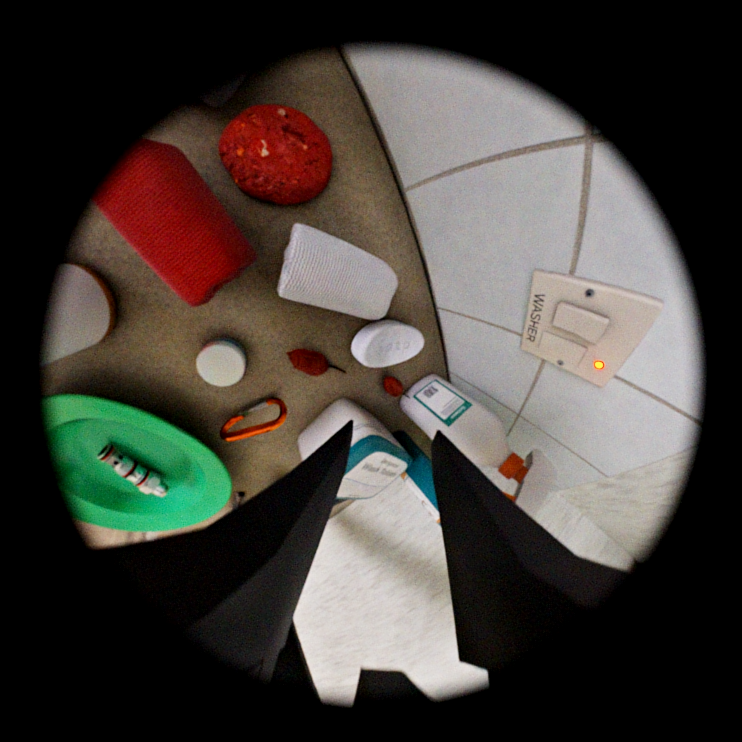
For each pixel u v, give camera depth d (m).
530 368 0.169
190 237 0.058
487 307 0.170
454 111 0.058
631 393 0.080
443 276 0.191
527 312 0.126
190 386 0.129
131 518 0.108
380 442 0.183
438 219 0.139
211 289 0.080
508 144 0.057
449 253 0.160
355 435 0.183
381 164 0.118
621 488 0.119
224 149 0.059
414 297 0.216
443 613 0.212
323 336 0.181
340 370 0.213
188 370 0.123
